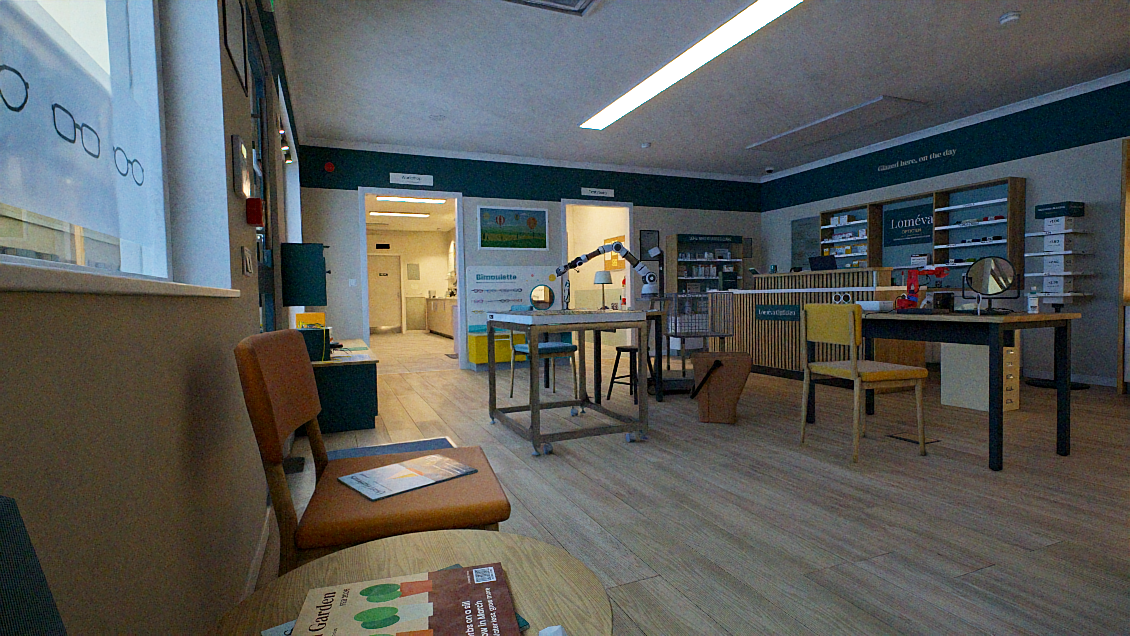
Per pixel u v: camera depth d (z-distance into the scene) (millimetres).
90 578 609
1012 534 1981
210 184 1496
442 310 12490
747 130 6085
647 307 7879
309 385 1448
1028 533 1988
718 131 6098
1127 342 4475
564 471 2762
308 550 1064
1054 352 4940
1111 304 4860
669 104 5201
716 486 2507
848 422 3687
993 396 2656
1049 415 3804
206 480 1158
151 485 814
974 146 5816
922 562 1785
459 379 5975
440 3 3357
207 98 1489
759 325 5871
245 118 1937
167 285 847
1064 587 1632
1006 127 5546
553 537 2008
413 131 5882
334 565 861
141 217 1318
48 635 249
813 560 1807
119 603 686
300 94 4789
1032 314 2771
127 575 714
